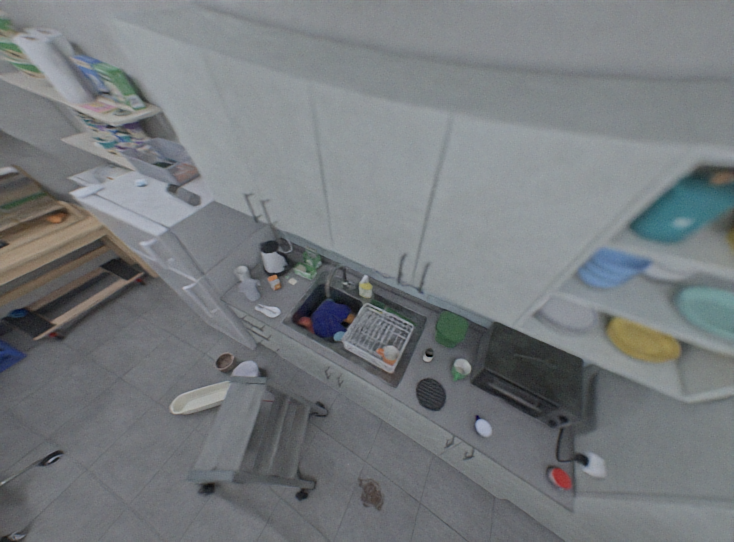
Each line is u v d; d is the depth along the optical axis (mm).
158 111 1705
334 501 1857
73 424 2160
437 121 662
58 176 2460
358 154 833
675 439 931
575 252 726
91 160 2575
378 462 1976
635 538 1184
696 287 821
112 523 1843
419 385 1464
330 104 769
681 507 875
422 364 1533
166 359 2428
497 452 1299
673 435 940
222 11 1112
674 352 935
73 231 2341
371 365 1526
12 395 2298
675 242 675
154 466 1988
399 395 1431
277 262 1840
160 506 1871
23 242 2232
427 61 856
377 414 1999
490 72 791
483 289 971
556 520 1562
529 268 822
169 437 2082
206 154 1233
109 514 1866
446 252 933
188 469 1969
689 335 770
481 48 801
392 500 1863
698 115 587
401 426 1873
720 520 826
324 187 1010
